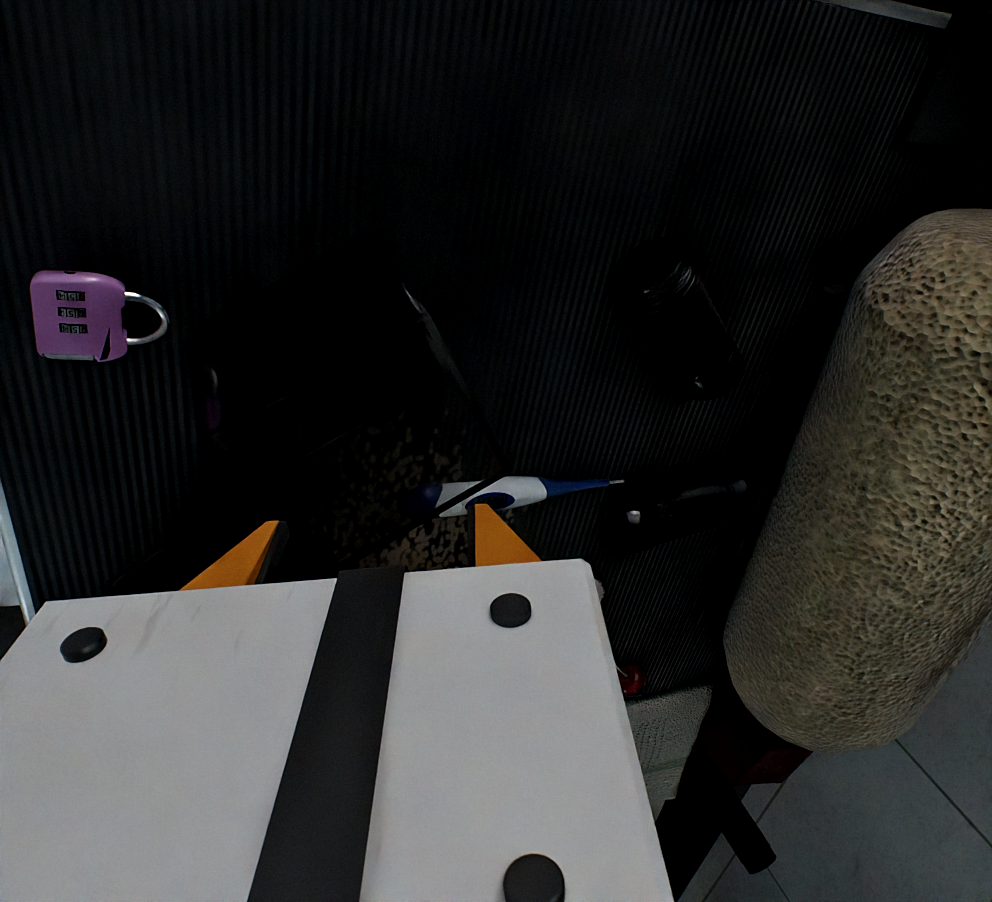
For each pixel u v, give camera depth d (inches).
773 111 12.18
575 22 10.20
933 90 12.85
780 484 16.52
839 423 14.08
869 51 12.20
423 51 9.70
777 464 17.11
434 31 9.61
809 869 32.50
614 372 14.22
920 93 12.93
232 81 9.10
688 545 18.51
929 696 16.64
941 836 26.46
